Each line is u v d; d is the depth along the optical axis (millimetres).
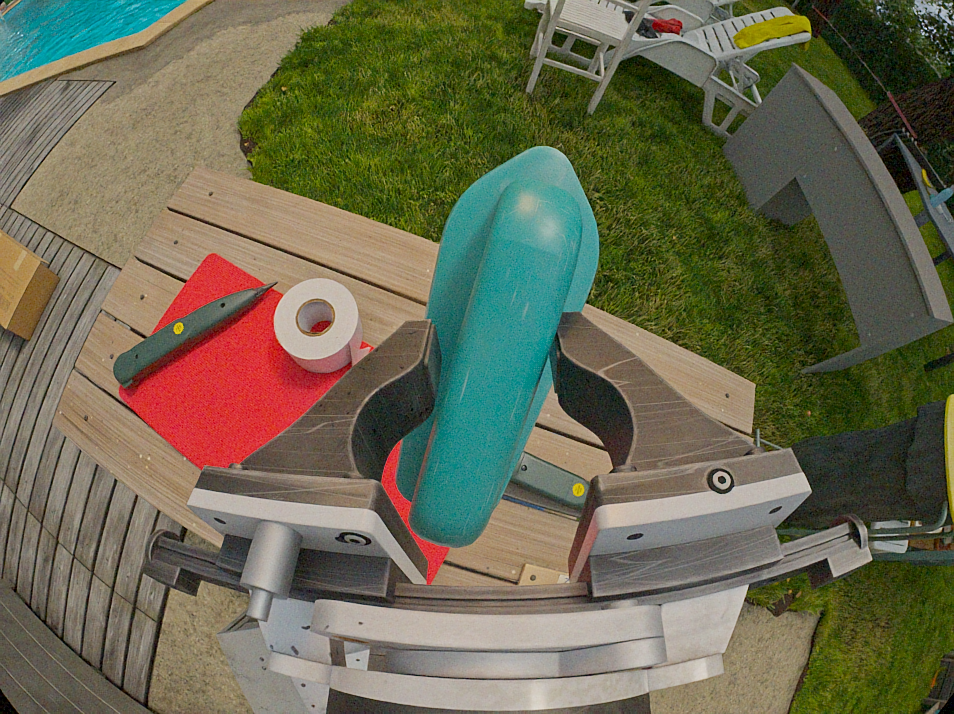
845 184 1135
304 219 446
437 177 1408
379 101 1443
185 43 1499
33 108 1169
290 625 60
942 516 464
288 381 379
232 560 65
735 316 1483
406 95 1528
